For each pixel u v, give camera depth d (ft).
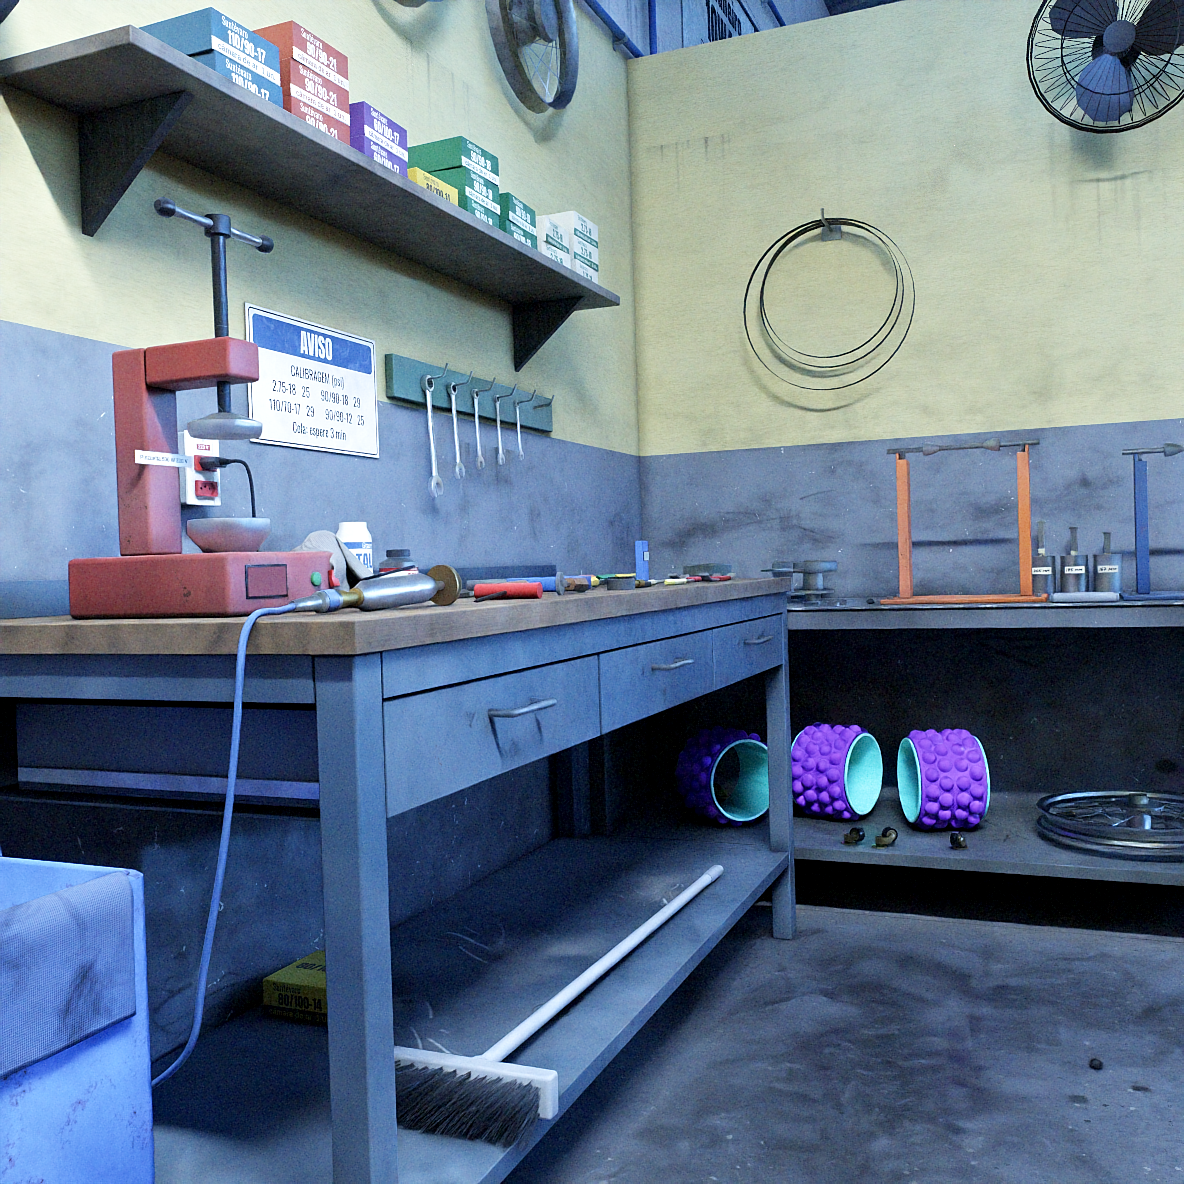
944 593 11.268
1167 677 10.526
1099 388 10.679
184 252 6.105
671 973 6.672
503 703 4.756
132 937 3.598
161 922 5.843
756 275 11.905
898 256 11.348
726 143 11.990
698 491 12.214
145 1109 3.672
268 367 6.698
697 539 12.233
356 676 3.780
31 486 5.174
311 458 7.084
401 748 4.033
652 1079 6.918
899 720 11.469
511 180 9.731
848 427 11.584
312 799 4.104
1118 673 10.684
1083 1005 7.831
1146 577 9.240
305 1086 5.354
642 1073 7.004
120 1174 3.572
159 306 5.928
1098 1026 7.479
